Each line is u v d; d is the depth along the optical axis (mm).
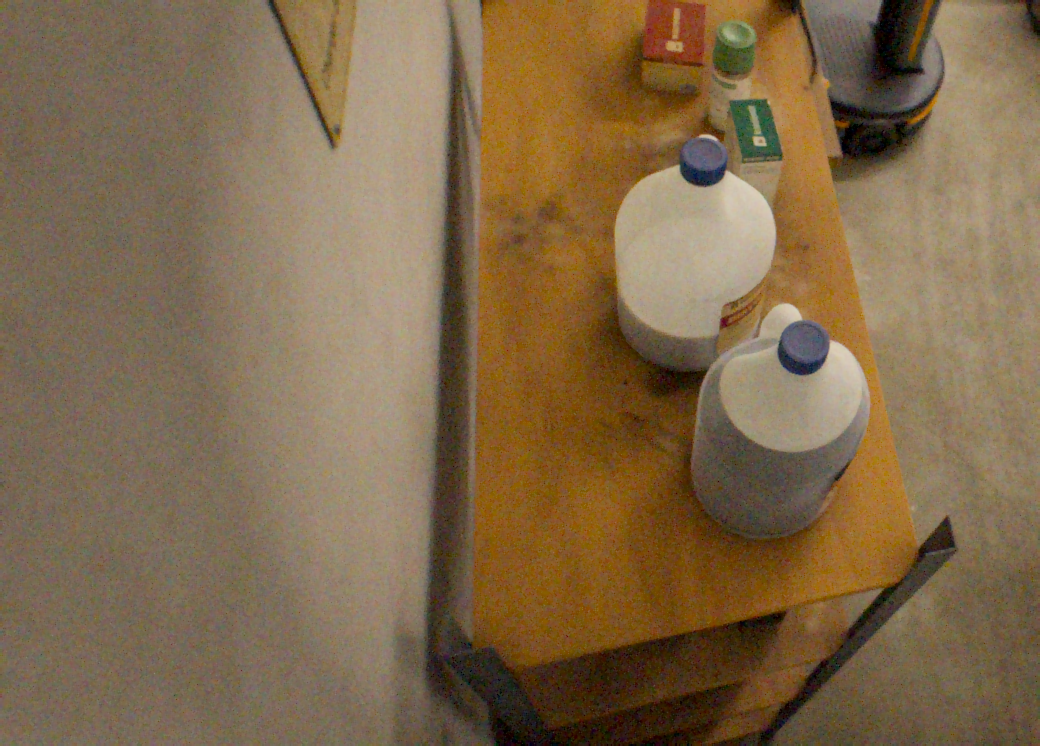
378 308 714
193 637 373
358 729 590
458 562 990
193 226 398
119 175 339
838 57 2948
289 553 488
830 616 1285
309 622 512
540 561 843
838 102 2838
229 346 428
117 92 342
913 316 2768
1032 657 2284
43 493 282
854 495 967
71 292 304
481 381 921
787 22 1354
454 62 1203
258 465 453
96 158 325
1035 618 2343
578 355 966
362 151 697
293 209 530
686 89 1213
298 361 522
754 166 1052
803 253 1125
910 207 3013
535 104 1136
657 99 1198
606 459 913
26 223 282
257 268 469
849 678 2133
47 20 301
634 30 1256
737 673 1210
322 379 563
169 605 356
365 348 668
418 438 829
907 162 3125
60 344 296
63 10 310
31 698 270
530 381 936
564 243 1037
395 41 843
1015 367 2770
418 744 751
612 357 976
